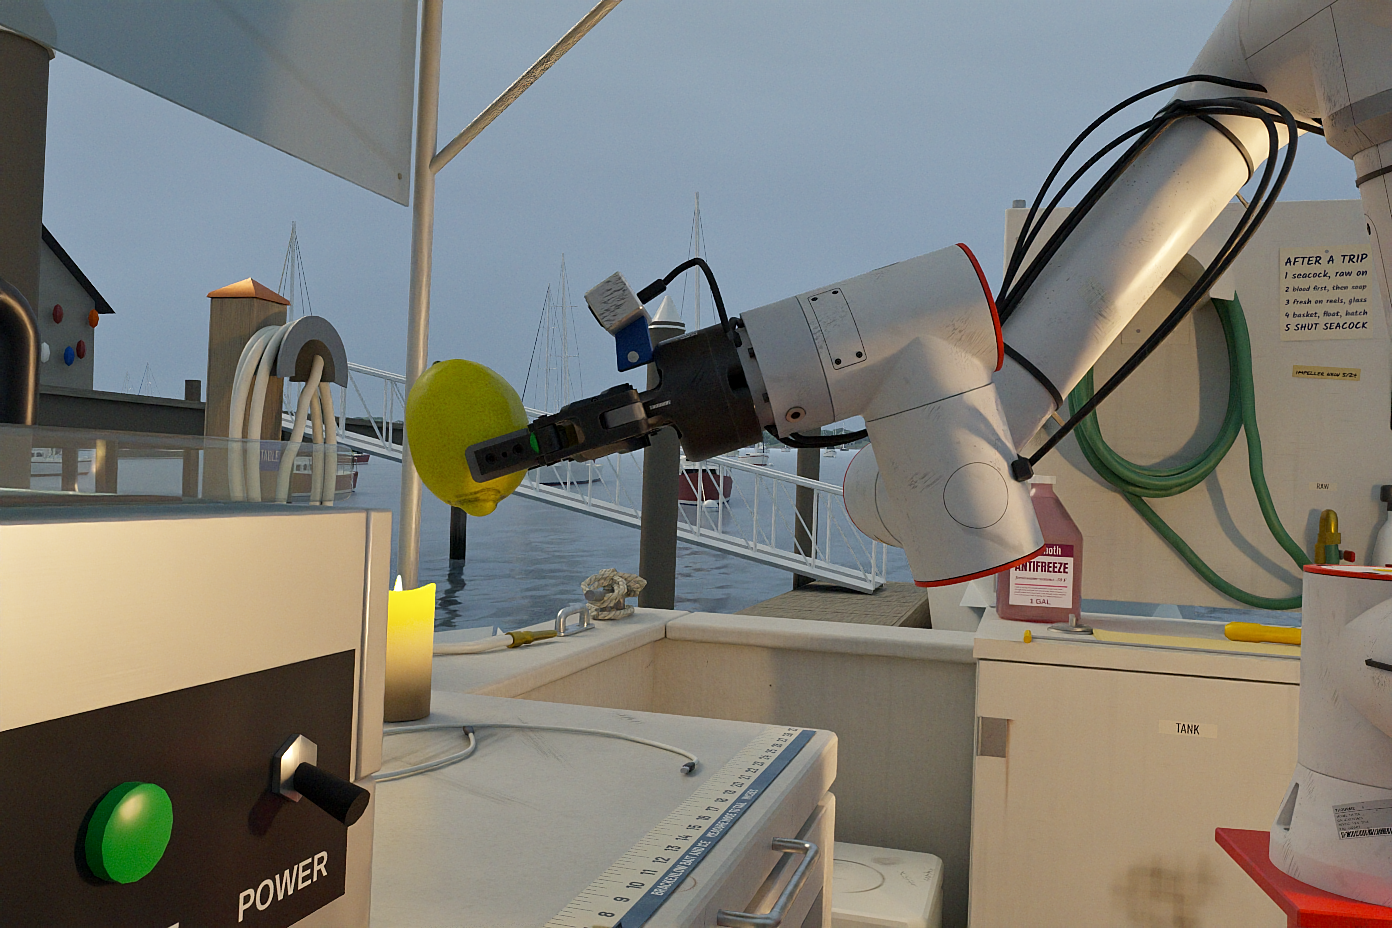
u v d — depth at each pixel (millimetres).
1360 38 646
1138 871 1724
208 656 293
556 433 629
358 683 359
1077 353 765
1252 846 863
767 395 656
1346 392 2081
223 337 1919
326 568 340
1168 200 766
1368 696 755
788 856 971
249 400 1903
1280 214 2120
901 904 1965
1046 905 1759
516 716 1192
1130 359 622
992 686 1791
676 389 656
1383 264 677
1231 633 1870
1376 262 687
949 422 649
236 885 305
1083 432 2129
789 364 651
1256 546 2116
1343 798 778
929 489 655
